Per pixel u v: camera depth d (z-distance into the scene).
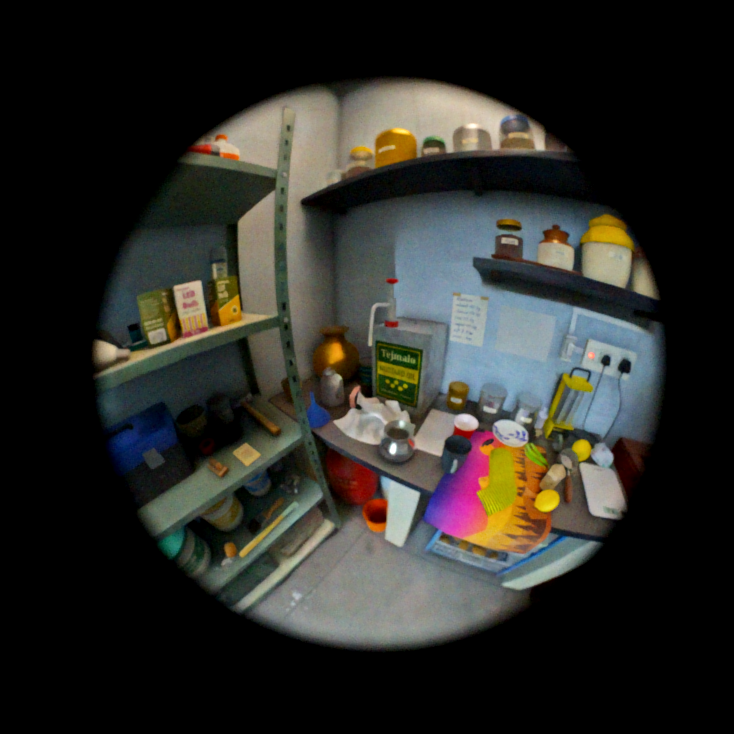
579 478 0.388
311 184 0.726
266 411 0.693
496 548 0.371
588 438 0.531
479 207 0.573
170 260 0.375
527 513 0.344
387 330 0.713
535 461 0.492
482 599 0.483
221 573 0.325
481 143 0.342
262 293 0.740
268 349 0.836
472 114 0.373
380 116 0.541
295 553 0.699
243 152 0.400
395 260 0.857
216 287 0.339
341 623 0.425
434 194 0.639
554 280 0.377
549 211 0.430
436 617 0.443
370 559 0.769
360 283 1.004
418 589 0.594
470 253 0.673
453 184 0.534
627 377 0.404
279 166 0.288
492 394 0.688
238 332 0.362
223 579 0.309
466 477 0.496
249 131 0.363
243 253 0.605
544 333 0.611
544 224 0.464
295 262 0.834
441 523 0.462
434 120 0.458
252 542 0.467
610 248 0.260
